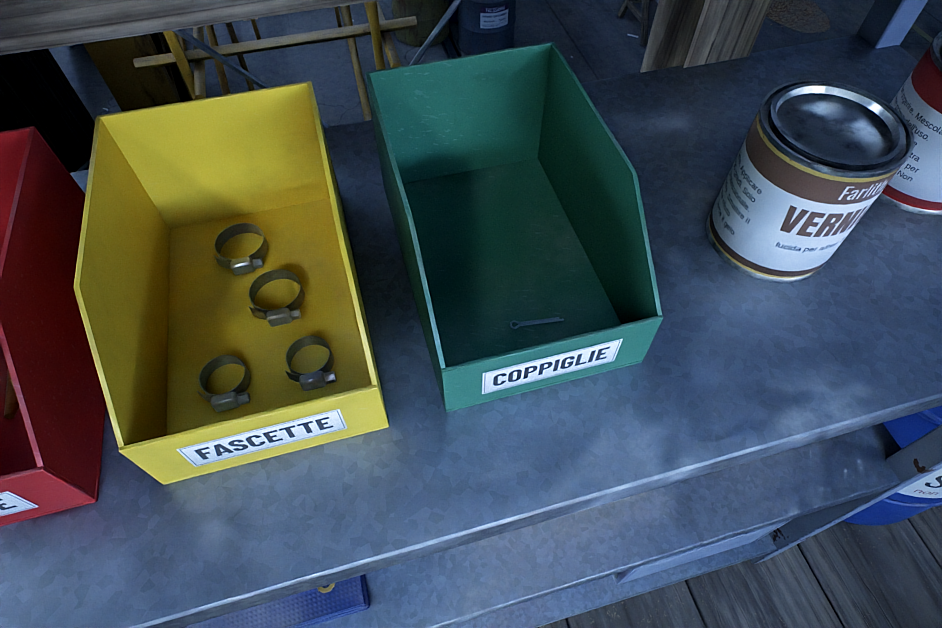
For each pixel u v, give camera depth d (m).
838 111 0.421
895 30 0.652
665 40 0.668
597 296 0.466
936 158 0.481
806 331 0.452
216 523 0.372
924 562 1.178
